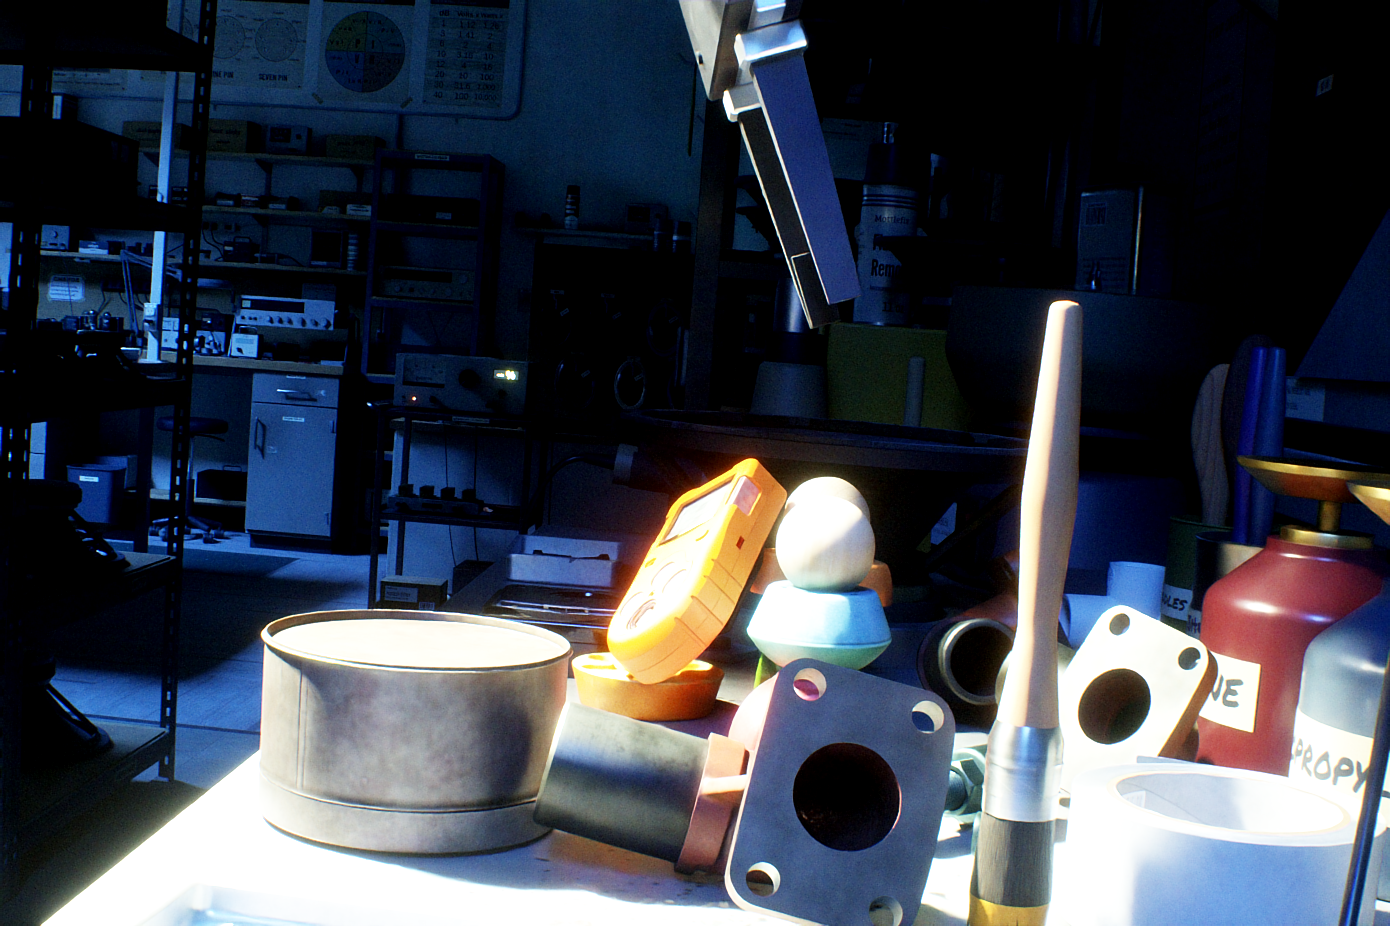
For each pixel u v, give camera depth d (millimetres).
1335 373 1068
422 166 8260
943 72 3122
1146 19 2434
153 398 3645
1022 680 551
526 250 8389
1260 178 1795
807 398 1556
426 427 6008
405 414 5534
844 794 614
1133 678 767
